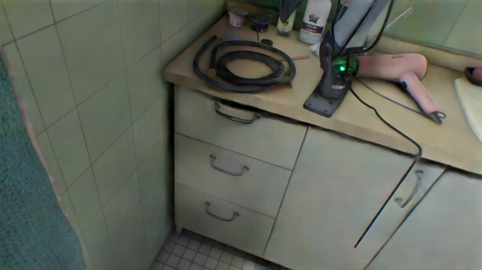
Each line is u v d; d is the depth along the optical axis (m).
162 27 0.763
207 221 1.223
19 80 0.431
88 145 0.624
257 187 1.013
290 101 0.764
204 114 0.903
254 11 1.123
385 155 0.787
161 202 1.142
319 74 0.889
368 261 1.050
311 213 1.002
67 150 0.569
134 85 0.721
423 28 0.996
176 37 0.852
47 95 0.486
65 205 0.612
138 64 0.710
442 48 1.012
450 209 0.819
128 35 0.640
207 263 1.302
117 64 0.634
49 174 0.431
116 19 0.589
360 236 0.991
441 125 0.764
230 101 0.845
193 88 0.812
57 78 0.495
